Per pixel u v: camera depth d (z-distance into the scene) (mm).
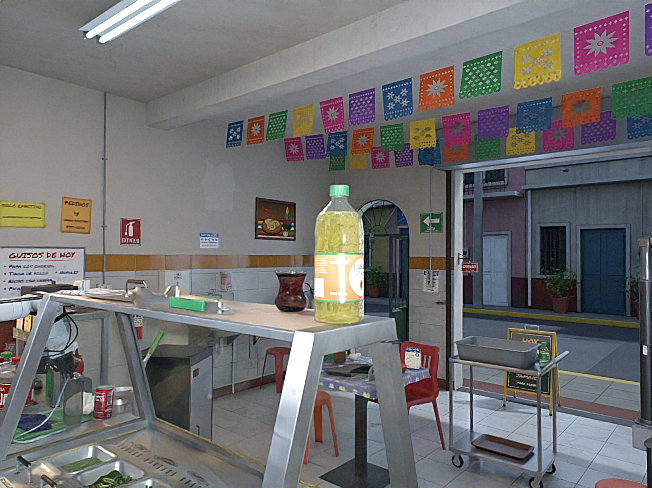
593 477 3404
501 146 4908
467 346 3471
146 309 1139
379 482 3264
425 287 5775
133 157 4472
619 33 2538
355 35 2943
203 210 5056
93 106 4199
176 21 2963
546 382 4763
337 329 835
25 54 3493
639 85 3404
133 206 4467
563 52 3390
